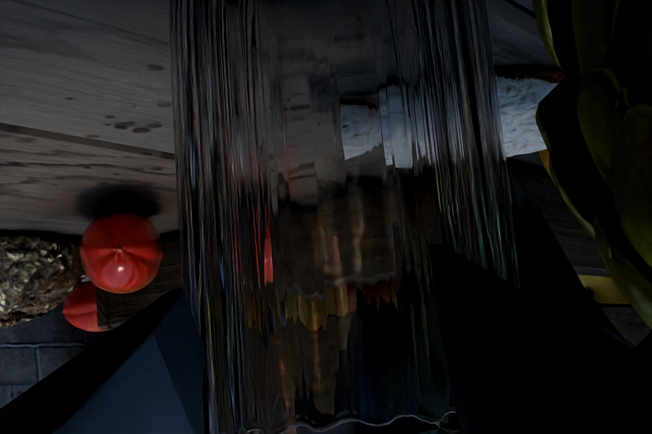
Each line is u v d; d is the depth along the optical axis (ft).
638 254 0.304
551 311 0.270
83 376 0.295
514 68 0.911
